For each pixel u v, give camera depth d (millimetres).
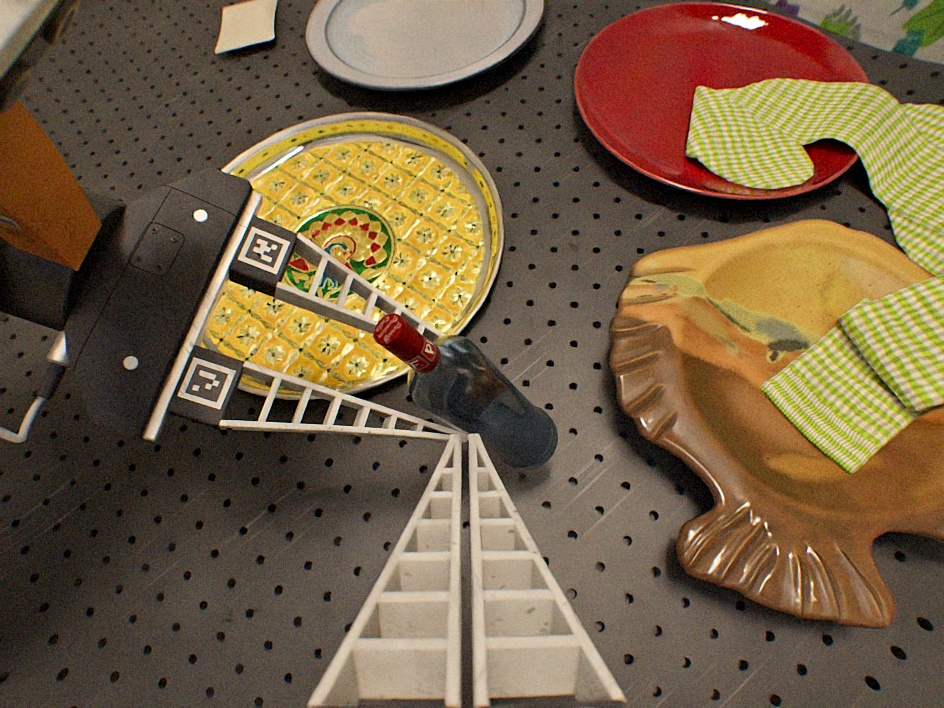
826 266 372
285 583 355
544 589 132
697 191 419
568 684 121
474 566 140
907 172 433
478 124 515
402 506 368
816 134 439
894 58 500
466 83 541
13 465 412
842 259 368
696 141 448
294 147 524
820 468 326
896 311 345
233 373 232
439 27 567
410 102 538
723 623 317
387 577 136
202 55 618
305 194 499
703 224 440
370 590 348
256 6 607
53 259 193
